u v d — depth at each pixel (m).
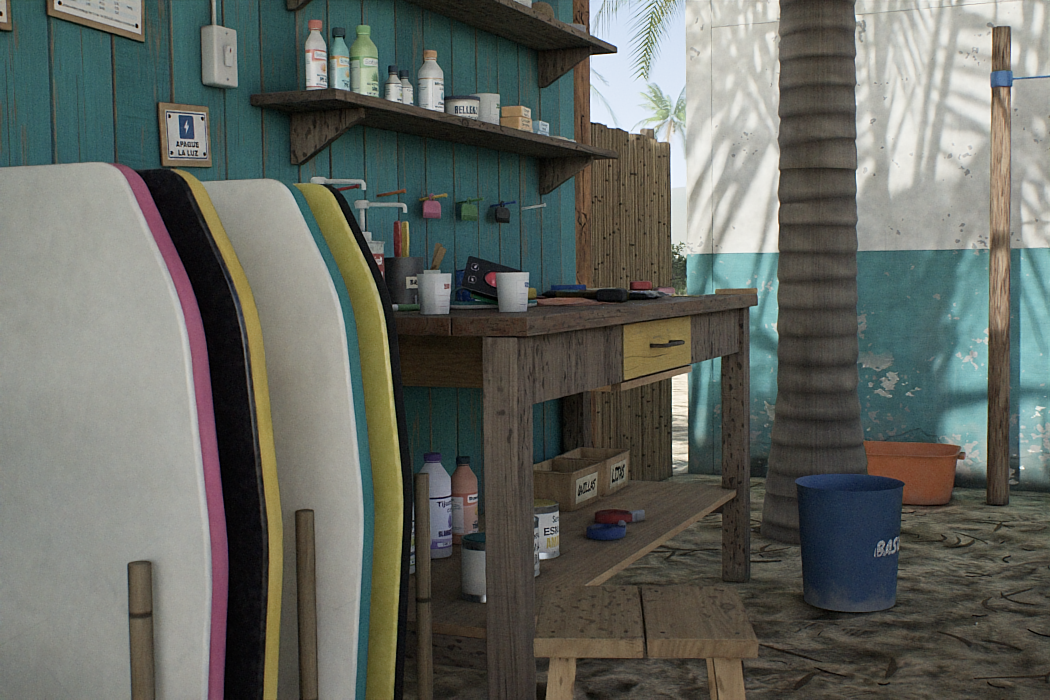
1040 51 5.286
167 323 1.585
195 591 1.592
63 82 2.148
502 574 2.403
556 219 4.105
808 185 4.468
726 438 3.924
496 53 3.699
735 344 3.853
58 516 1.672
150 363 1.599
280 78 2.719
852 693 2.914
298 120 2.736
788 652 3.227
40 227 1.656
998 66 5.050
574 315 2.557
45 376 1.667
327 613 1.945
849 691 2.928
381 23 3.094
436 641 2.484
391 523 2.030
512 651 2.404
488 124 3.171
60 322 1.652
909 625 3.444
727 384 3.913
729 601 1.952
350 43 2.968
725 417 3.922
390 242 3.145
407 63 3.214
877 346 5.612
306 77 2.638
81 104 2.186
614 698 2.894
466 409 3.536
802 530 3.671
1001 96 5.051
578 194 4.280
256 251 1.957
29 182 1.659
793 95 4.490
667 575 4.037
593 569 2.904
